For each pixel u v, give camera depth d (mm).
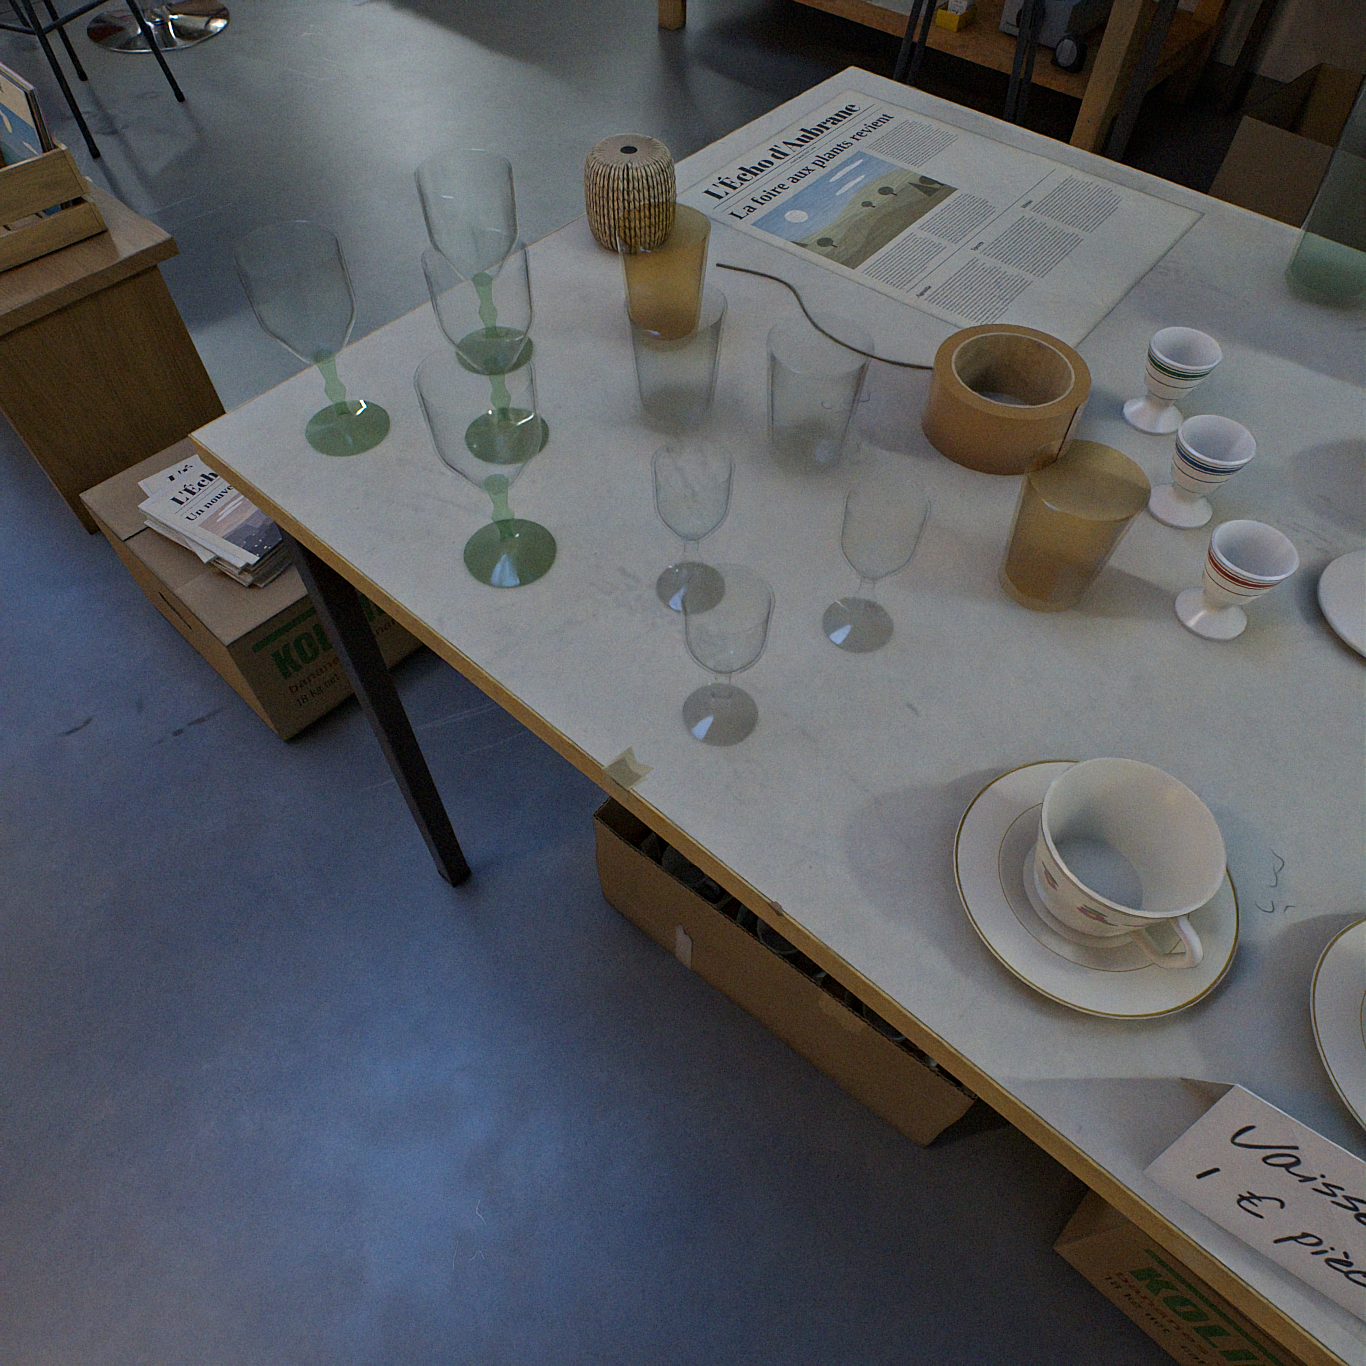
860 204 866
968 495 650
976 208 863
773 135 940
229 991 1195
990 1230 1047
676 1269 1025
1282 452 676
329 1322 997
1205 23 2429
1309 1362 390
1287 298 784
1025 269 807
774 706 550
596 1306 1006
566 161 2390
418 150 2420
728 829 505
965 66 2708
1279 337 754
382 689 927
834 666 566
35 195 1332
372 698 923
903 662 568
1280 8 2397
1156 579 607
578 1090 1129
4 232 1407
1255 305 779
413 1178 1075
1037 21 1972
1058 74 2259
